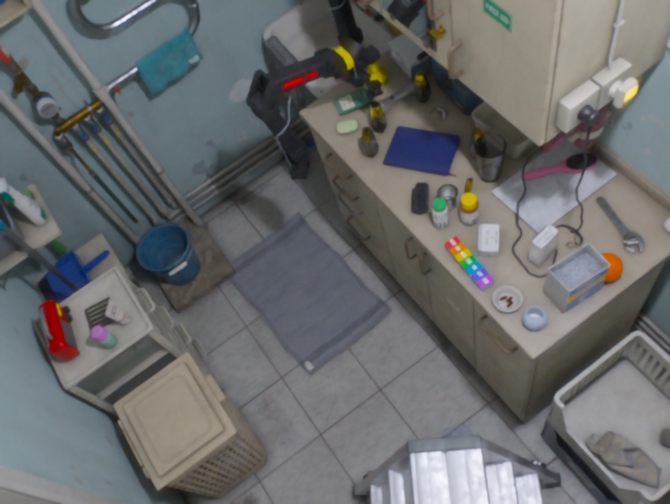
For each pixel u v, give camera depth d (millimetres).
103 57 2427
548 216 1971
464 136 2169
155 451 2240
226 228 3275
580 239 1913
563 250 1921
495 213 2019
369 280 2986
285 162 3386
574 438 2150
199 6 2507
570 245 1924
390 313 2893
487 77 1537
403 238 2274
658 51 1534
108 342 2222
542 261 1887
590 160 2001
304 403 2789
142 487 2353
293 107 3182
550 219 1966
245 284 3099
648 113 1747
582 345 2124
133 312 2306
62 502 1705
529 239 1958
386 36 2570
